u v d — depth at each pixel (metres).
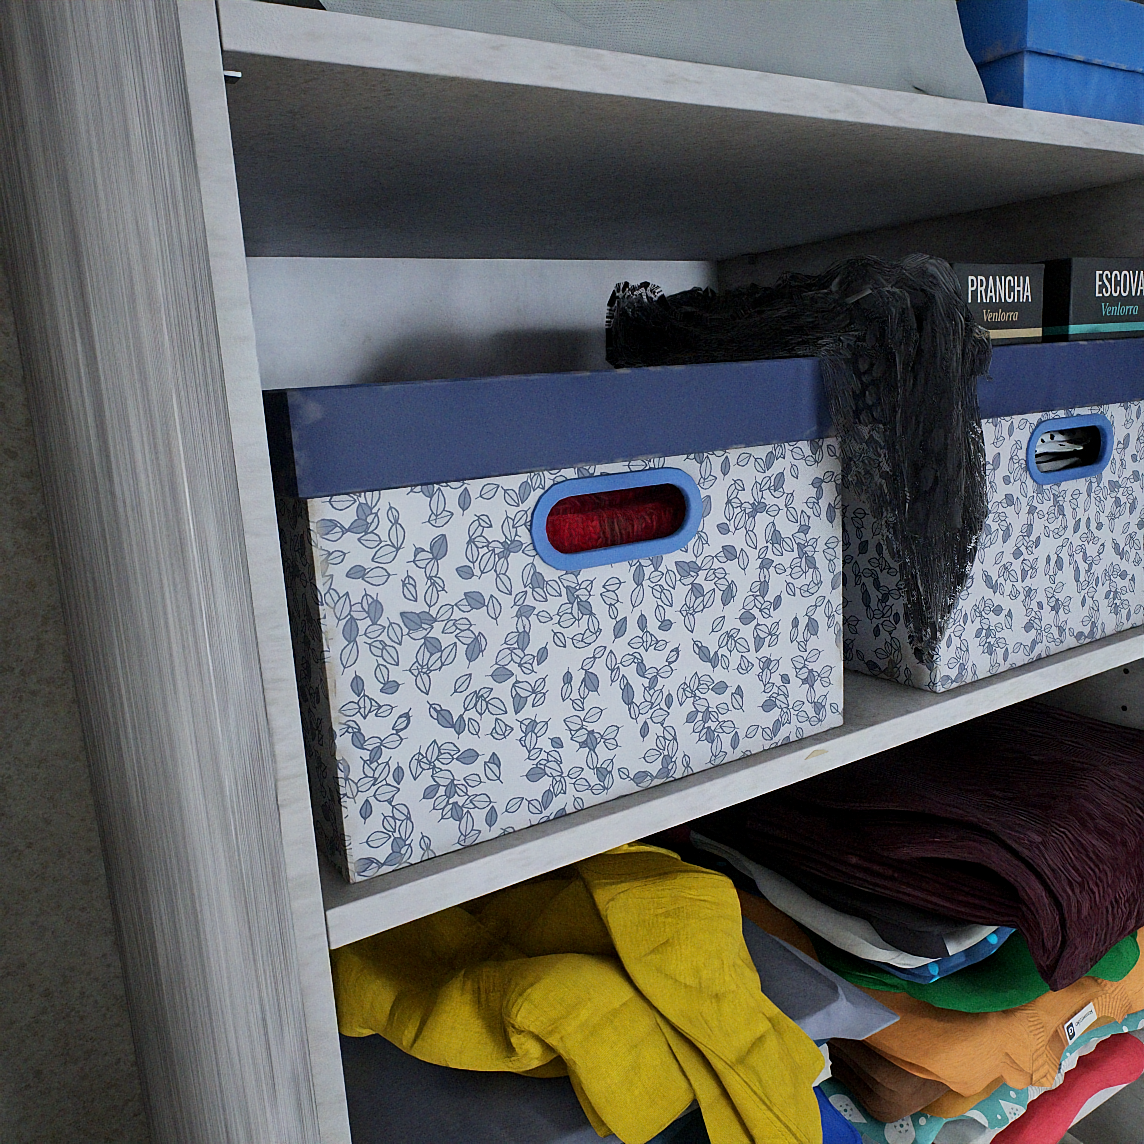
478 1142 0.532
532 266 1.033
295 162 0.531
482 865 0.456
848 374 0.550
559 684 0.482
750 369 0.513
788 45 0.526
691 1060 0.537
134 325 0.376
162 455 0.370
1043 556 0.683
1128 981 0.764
